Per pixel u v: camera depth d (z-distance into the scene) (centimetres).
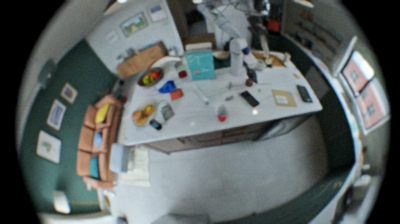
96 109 163.2
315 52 78.9
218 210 116.6
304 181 102.5
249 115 65.3
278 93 68.0
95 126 158.1
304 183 101.1
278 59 84.3
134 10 86.0
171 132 69.1
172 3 164.1
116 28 108.4
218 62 89.3
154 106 78.8
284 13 89.5
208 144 123.4
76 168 89.8
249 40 201.6
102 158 127.6
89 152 129.3
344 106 45.3
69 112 88.2
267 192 114.0
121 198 135.4
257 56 88.2
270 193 112.2
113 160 129.0
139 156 162.7
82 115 132.2
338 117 65.8
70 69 61.8
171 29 175.9
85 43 73.4
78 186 76.3
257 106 66.8
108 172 132.4
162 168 150.7
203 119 69.0
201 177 138.6
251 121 63.6
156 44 186.6
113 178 153.3
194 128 67.7
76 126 111.6
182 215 118.9
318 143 117.0
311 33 58.5
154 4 91.5
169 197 132.1
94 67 149.7
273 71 77.7
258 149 140.2
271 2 58.6
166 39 201.0
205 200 125.1
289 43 130.5
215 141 111.4
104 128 150.5
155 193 136.3
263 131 101.1
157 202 130.1
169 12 126.3
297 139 131.8
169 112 74.8
